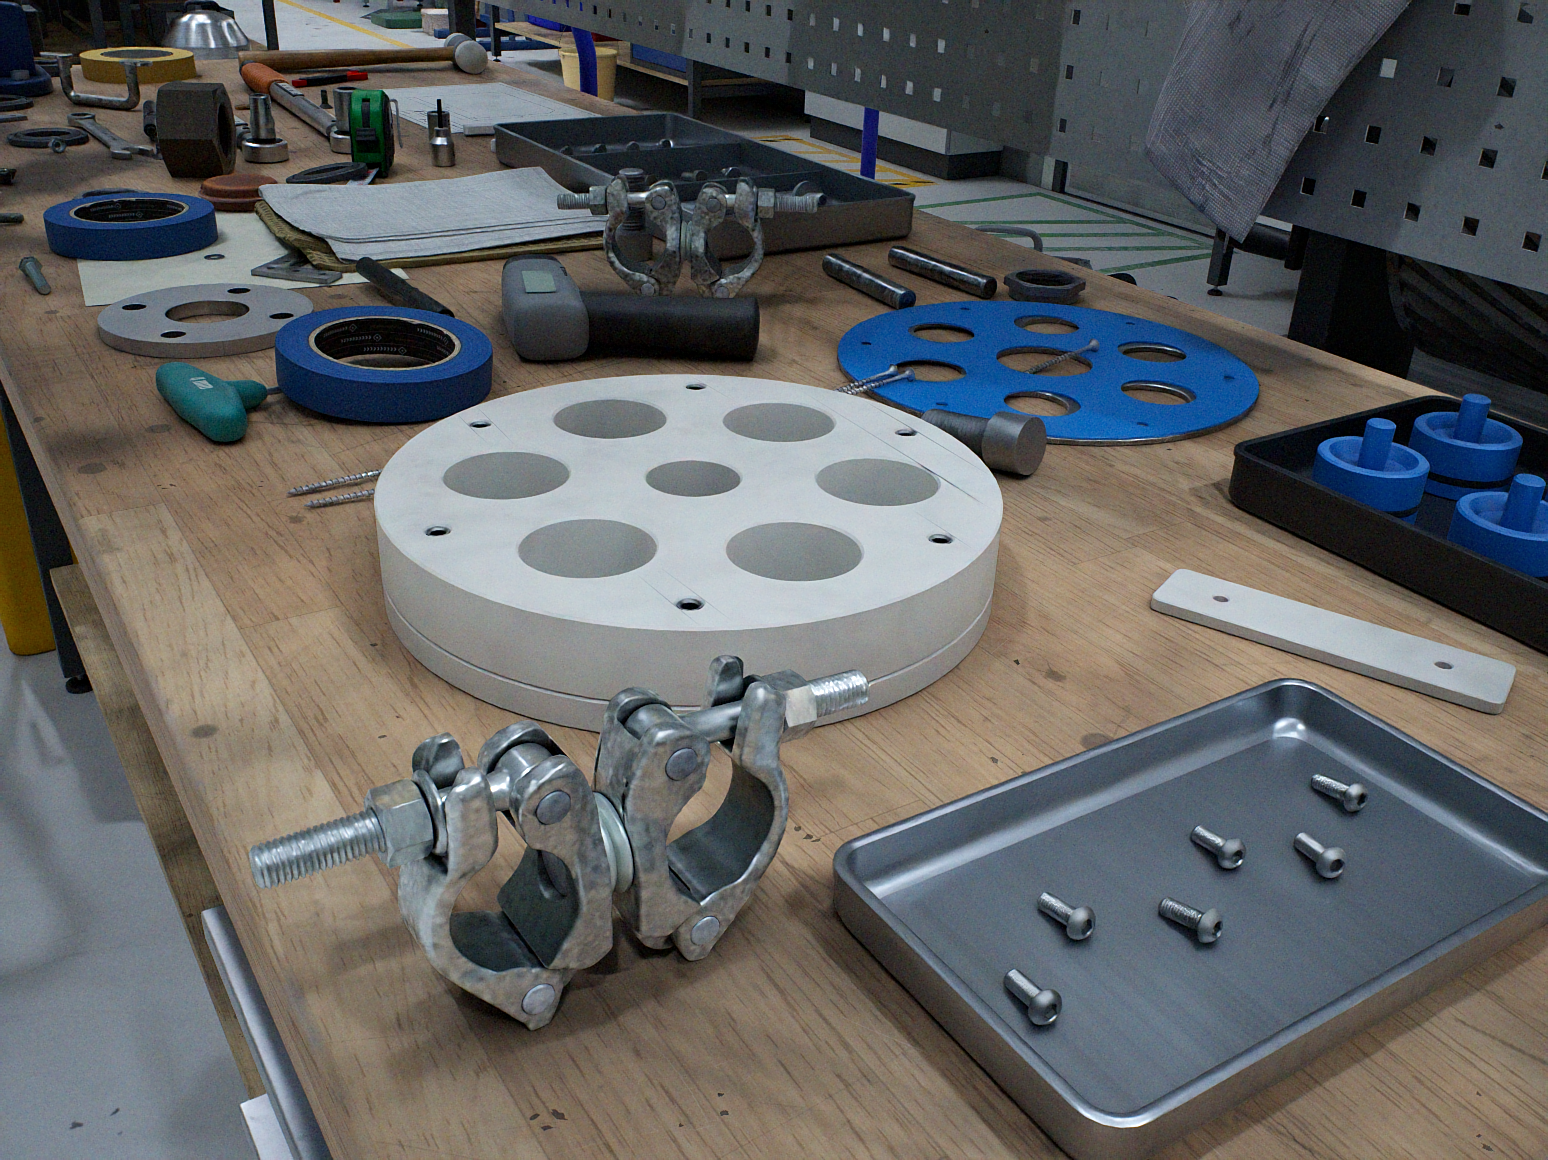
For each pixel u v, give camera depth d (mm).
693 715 381
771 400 679
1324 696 504
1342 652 563
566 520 553
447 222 1093
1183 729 486
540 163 1283
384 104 1270
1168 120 821
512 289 861
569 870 361
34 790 1863
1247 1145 352
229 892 448
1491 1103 367
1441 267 1083
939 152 5521
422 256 1037
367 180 1237
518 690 505
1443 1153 352
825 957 405
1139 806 469
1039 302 1001
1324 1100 365
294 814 455
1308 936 415
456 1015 380
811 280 1040
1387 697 545
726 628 481
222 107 1270
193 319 902
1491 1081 373
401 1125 347
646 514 559
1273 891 433
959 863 439
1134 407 808
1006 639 574
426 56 1873
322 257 1012
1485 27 775
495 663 505
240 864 432
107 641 1803
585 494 573
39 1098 1416
